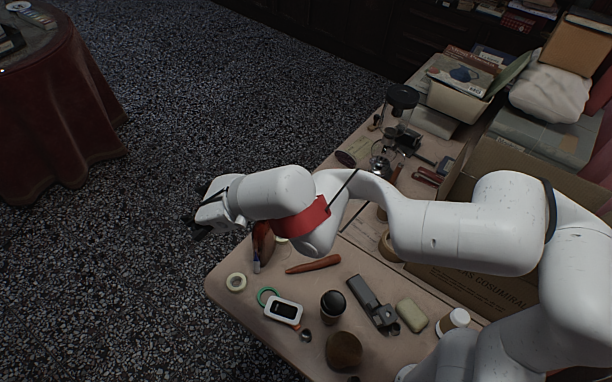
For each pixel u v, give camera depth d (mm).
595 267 403
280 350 895
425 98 1470
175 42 3288
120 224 1968
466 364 607
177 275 1801
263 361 1571
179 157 2340
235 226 586
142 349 1561
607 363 396
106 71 2898
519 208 404
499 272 406
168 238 1936
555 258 436
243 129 2576
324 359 890
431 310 997
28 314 1616
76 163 2009
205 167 2301
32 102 1673
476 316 996
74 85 1847
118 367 1507
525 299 862
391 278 1051
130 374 1494
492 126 1308
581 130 1297
